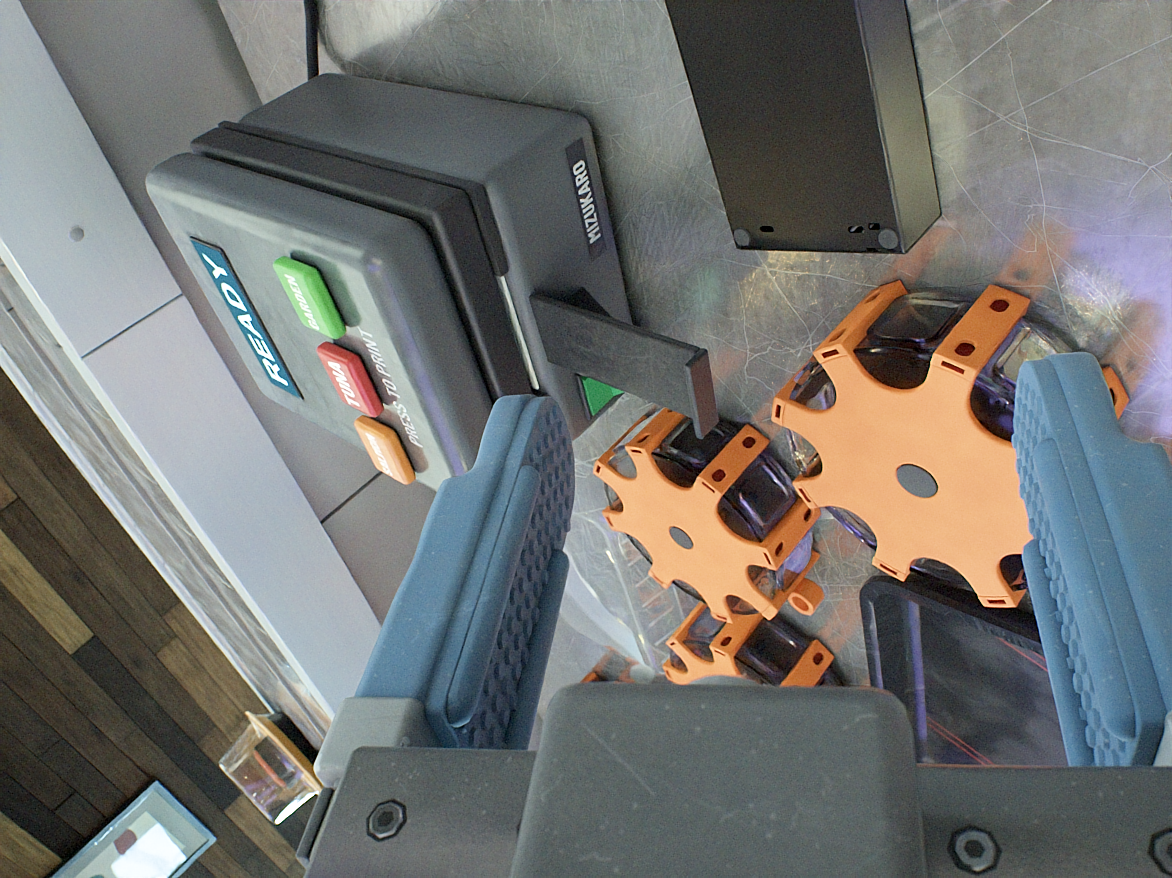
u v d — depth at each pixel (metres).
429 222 0.322
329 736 0.122
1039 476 0.134
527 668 0.153
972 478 0.293
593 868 0.070
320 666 0.731
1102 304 0.270
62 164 0.478
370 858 0.098
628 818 0.072
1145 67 0.223
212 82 0.536
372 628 0.761
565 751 0.078
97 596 3.128
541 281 0.362
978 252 0.288
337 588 0.718
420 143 0.364
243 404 0.605
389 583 0.776
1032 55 0.240
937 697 0.452
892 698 0.076
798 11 0.250
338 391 0.380
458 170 0.340
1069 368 0.145
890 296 0.309
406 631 0.134
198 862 3.833
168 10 0.504
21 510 2.843
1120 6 0.218
